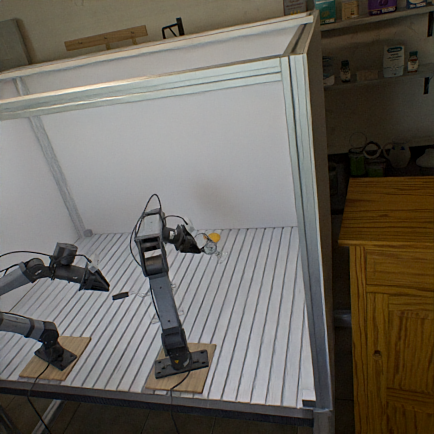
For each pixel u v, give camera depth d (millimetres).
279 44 1637
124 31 2394
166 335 1330
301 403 1196
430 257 1050
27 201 2028
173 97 1860
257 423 2038
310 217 848
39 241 2097
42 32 2528
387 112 2331
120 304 1779
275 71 720
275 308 1570
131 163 2101
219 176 2019
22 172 2004
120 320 1685
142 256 1289
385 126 2374
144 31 2369
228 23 2268
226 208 2109
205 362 1376
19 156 1989
